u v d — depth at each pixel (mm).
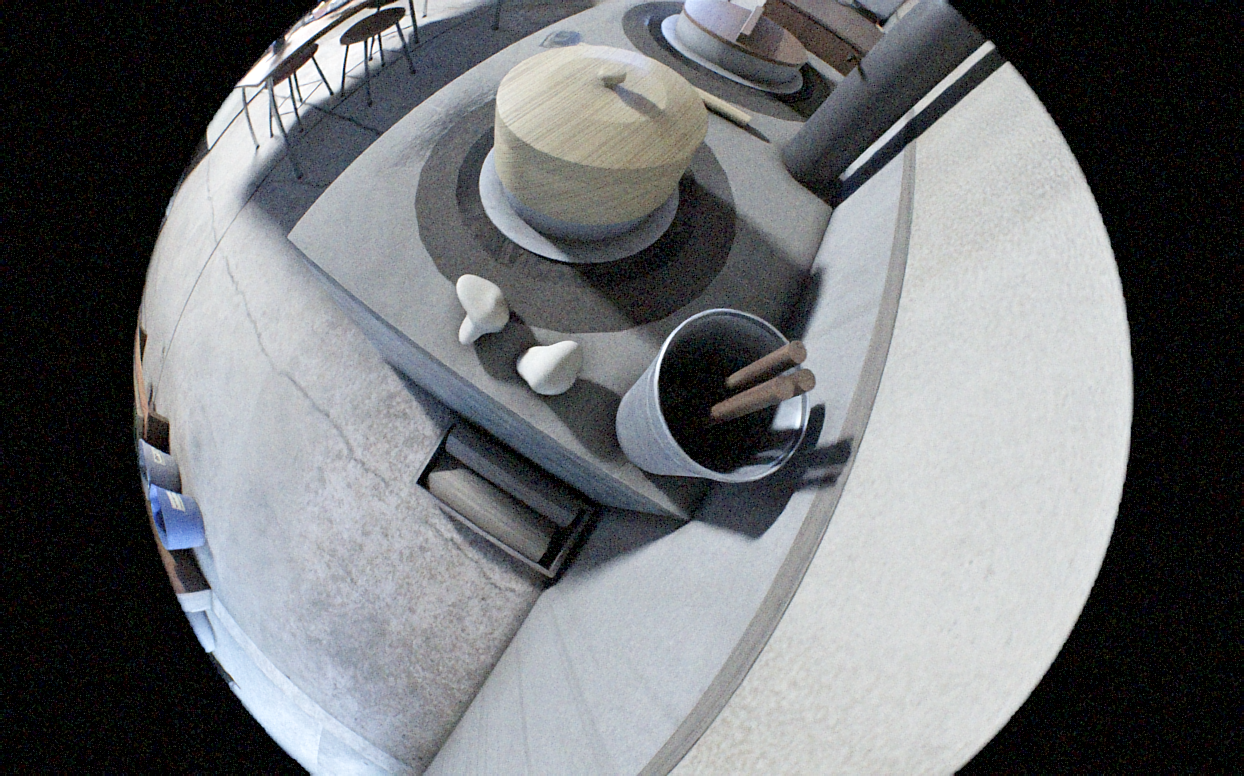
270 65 425
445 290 508
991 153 248
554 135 387
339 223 484
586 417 520
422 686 902
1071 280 127
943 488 198
